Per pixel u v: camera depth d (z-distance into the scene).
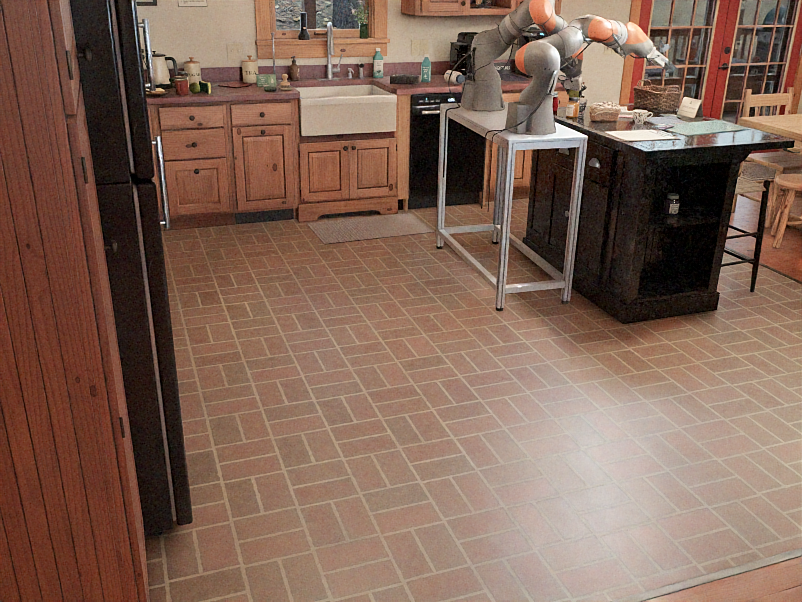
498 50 4.573
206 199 5.394
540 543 2.613
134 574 1.924
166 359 2.360
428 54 5.773
